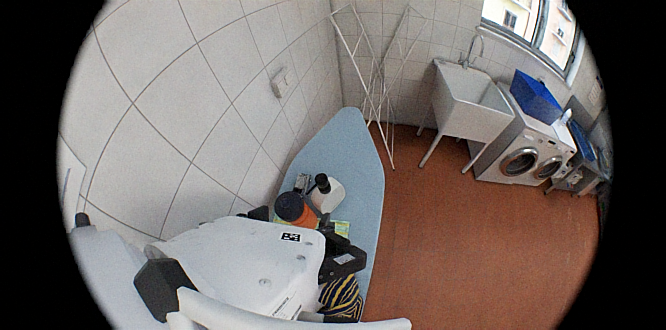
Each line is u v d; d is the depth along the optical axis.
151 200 0.197
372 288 1.023
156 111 0.195
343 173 0.607
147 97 0.166
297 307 0.053
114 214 0.101
